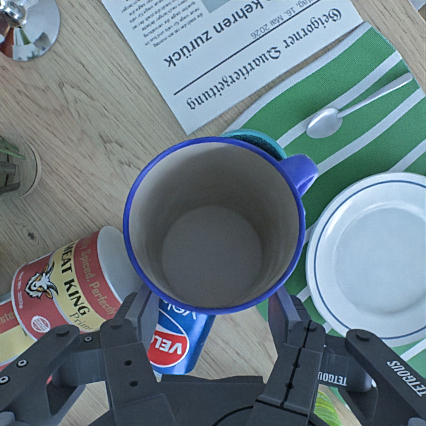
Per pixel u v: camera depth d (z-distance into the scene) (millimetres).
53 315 281
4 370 89
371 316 350
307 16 332
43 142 360
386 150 345
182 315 305
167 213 206
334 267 349
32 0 335
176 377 93
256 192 184
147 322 136
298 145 348
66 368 107
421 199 334
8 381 85
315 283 342
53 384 110
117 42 346
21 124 358
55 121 357
